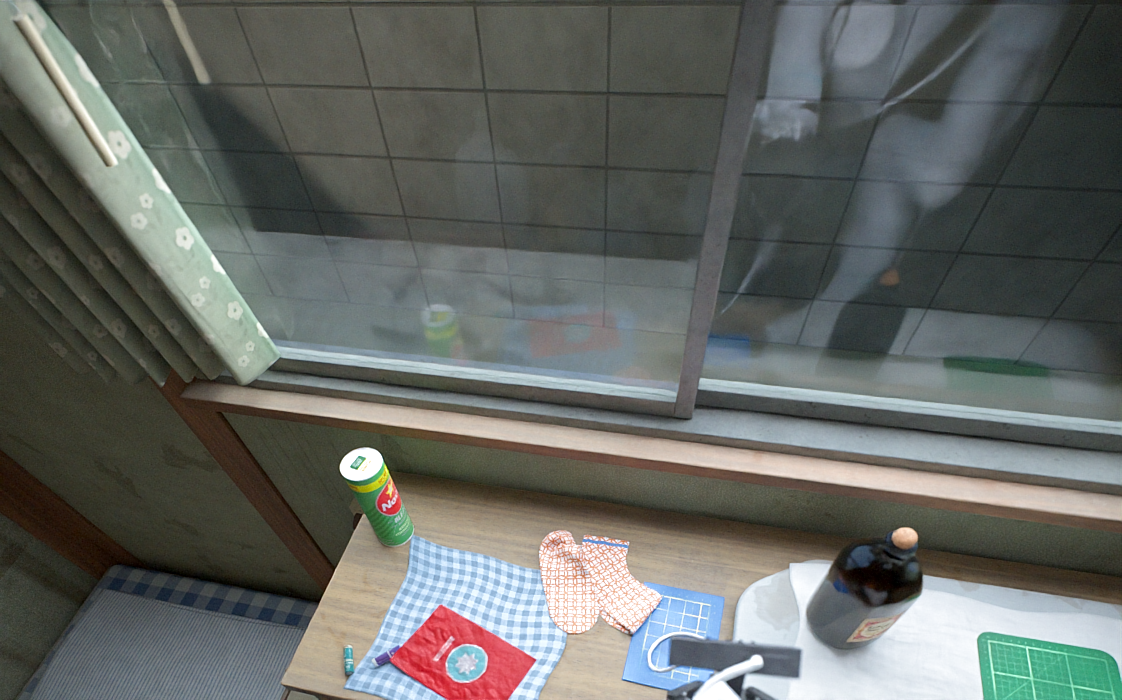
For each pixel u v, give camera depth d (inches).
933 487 32.27
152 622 68.77
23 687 68.02
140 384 43.38
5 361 44.93
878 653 33.04
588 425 35.95
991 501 31.55
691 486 38.73
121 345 36.04
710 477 34.82
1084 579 35.83
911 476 32.74
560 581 38.12
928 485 32.36
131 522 65.83
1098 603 33.67
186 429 47.07
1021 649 32.49
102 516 66.31
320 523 55.41
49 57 22.34
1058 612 33.55
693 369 31.78
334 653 36.87
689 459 34.47
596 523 40.46
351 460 35.46
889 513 36.57
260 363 37.00
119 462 54.45
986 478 32.29
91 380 44.41
